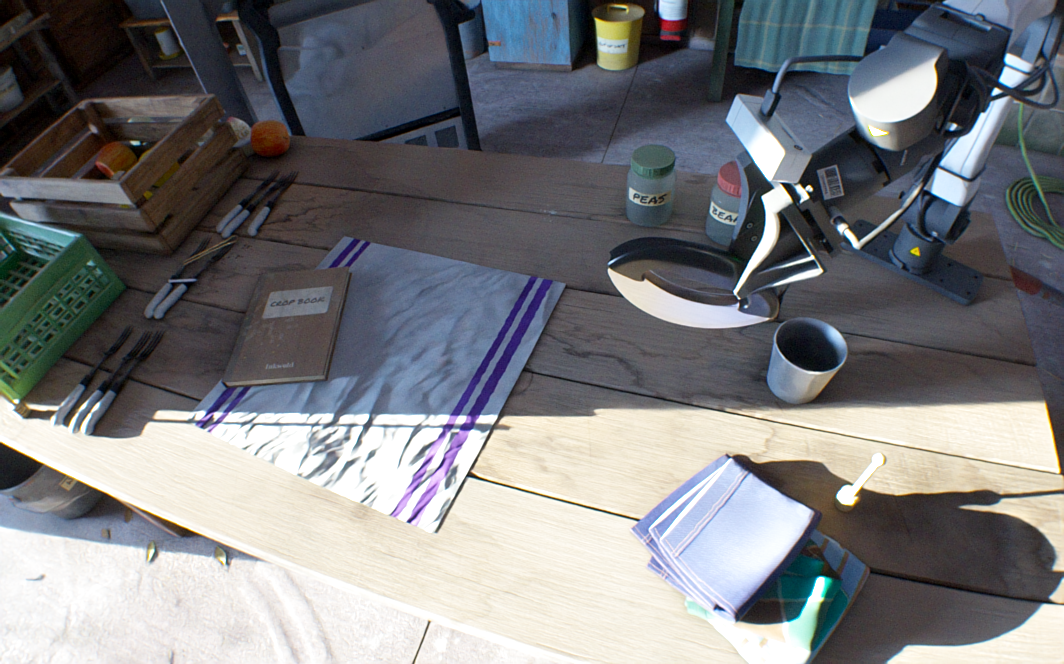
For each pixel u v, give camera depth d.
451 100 2.010
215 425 0.749
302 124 1.857
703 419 0.685
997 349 0.698
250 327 0.835
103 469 0.720
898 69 0.360
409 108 1.969
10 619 1.327
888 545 0.563
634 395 0.716
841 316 0.762
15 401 0.779
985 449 0.614
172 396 0.789
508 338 0.794
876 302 0.771
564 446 0.680
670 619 0.546
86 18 3.555
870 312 0.761
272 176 1.122
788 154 0.387
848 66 2.174
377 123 1.961
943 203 0.687
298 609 1.319
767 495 0.597
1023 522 0.554
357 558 0.617
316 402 0.756
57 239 0.900
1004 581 0.520
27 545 1.472
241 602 1.339
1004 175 2.072
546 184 1.015
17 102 2.973
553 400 0.723
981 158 0.628
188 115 0.991
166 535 1.469
